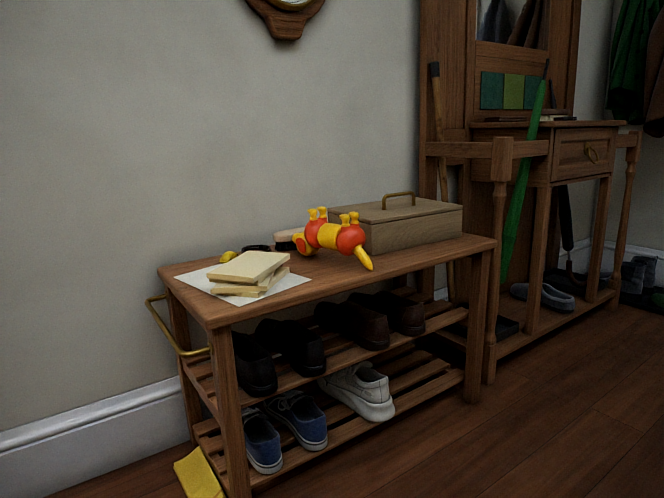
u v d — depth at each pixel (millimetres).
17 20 773
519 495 924
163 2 909
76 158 880
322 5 1093
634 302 1830
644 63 1777
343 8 1158
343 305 1158
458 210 1130
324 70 1166
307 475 1011
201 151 1025
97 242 937
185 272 948
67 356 948
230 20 997
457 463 1027
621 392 1258
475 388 1235
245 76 1047
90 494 964
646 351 1475
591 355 1472
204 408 1148
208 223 1073
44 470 945
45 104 829
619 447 1041
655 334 1589
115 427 1021
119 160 928
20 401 910
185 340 1038
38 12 789
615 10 1950
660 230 1977
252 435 1018
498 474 986
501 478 974
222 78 1016
